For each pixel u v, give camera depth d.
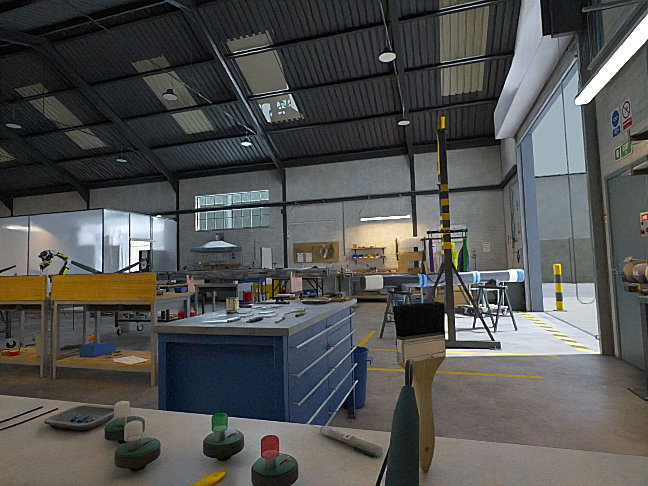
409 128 10.855
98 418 0.644
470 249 11.458
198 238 14.215
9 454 0.556
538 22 5.001
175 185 14.480
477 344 5.046
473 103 10.316
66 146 13.793
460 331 6.333
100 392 3.684
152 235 13.144
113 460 0.529
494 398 3.210
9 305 4.583
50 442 0.591
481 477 0.461
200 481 0.456
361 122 11.414
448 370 4.079
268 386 1.709
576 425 2.646
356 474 0.476
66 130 12.807
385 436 0.578
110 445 0.575
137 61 10.349
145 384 3.900
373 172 12.440
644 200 3.663
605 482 0.443
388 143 12.029
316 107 11.107
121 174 14.998
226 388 1.768
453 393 3.362
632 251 3.937
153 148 13.298
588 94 3.228
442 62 9.414
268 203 13.328
